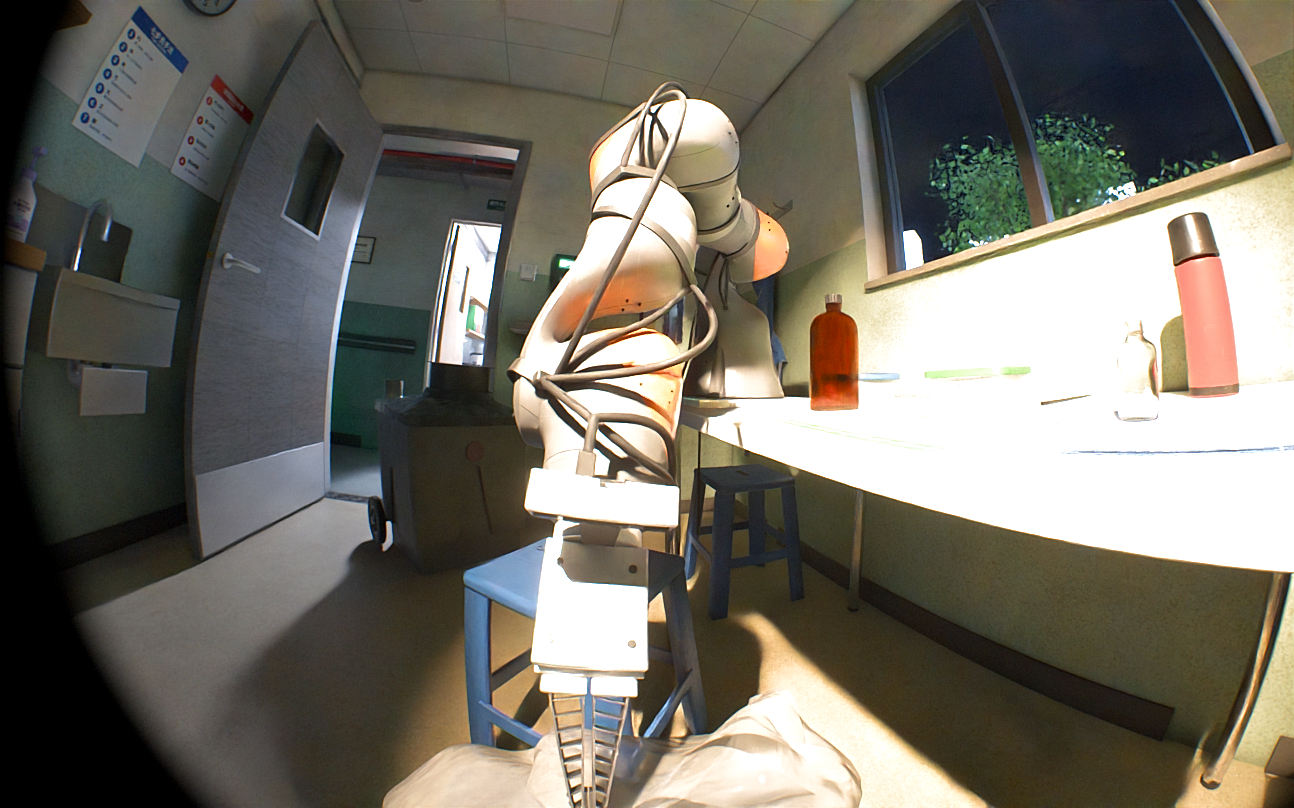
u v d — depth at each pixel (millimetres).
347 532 1010
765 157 2229
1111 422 263
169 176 485
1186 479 99
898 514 1068
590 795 114
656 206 417
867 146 1484
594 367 309
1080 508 119
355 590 707
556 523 244
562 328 365
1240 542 59
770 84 2135
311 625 485
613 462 262
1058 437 248
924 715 545
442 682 518
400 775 251
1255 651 172
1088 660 461
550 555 217
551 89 2094
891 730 519
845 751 479
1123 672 387
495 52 1720
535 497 187
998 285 878
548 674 160
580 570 217
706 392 789
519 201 1948
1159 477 111
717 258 854
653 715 581
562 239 2026
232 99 688
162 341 406
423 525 964
